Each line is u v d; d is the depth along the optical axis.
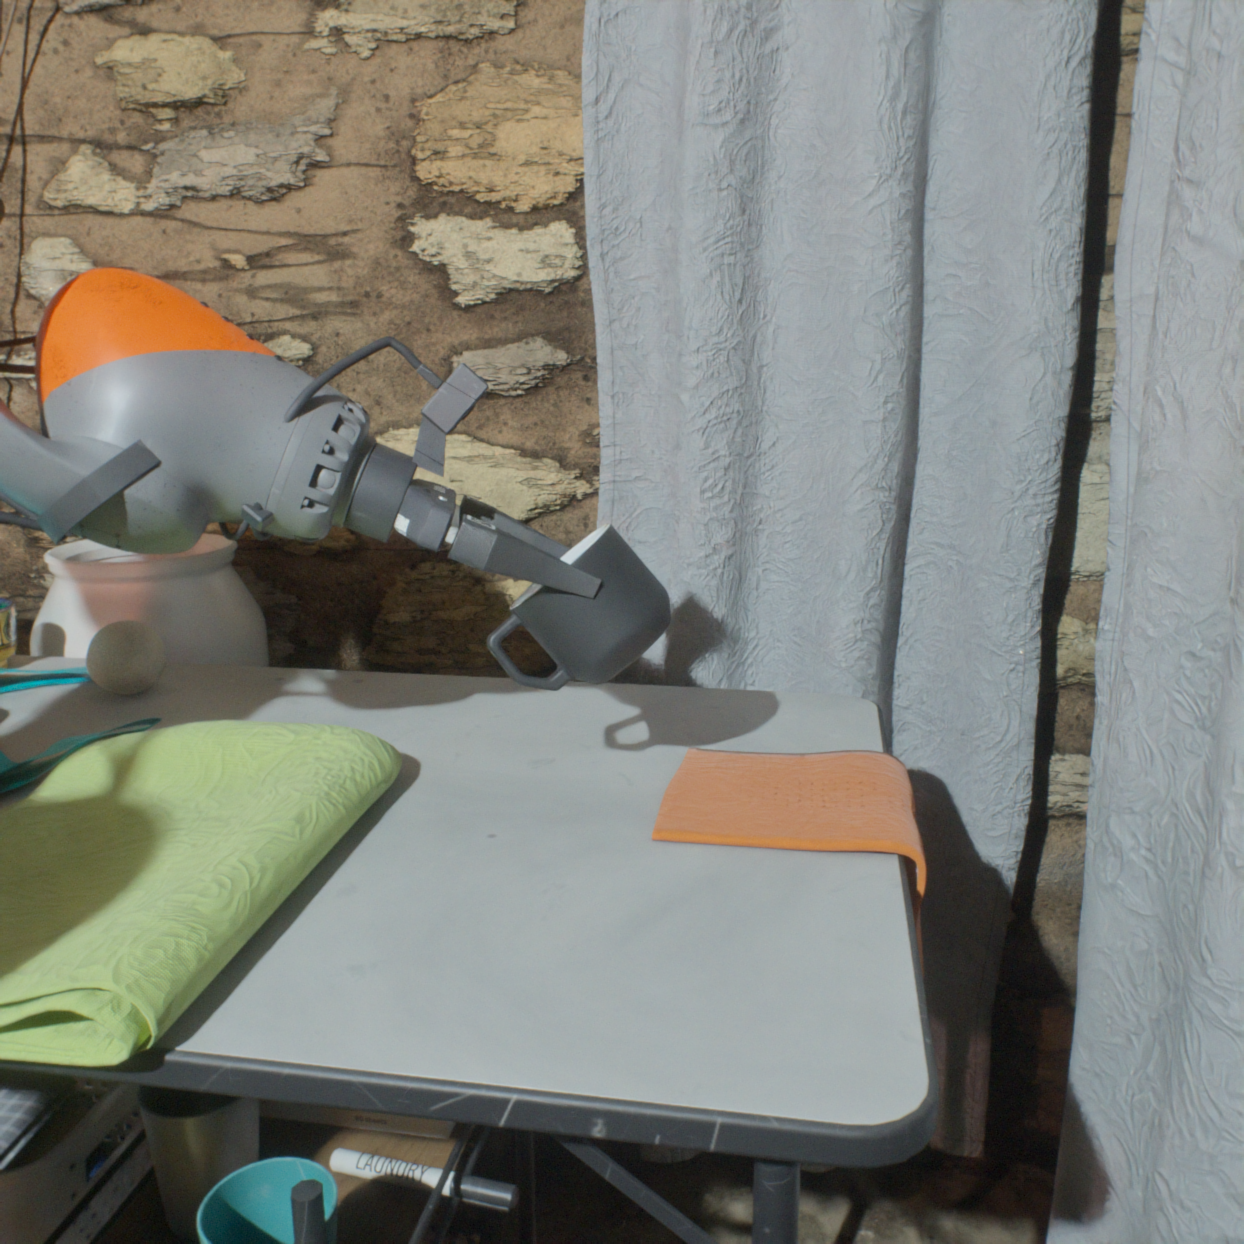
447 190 1.345
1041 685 1.339
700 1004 0.554
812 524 1.229
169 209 1.409
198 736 0.815
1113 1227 1.003
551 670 1.465
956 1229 1.407
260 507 0.690
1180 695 0.884
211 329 0.680
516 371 1.356
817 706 1.007
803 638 1.253
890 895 0.662
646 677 1.359
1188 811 0.869
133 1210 0.766
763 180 1.178
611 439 1.288
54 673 1.116
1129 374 1.049
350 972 0.584
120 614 1.208
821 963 0.590
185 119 1.386
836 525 1.190
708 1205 1.448
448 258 1.349
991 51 1.112
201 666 1.142
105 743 0.834
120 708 1.011
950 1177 1.495
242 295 1.412
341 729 0.823
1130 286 1.038
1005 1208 1.441
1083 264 1.242
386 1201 0.773
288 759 0.786
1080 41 1.069
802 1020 0.540
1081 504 1.287
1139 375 1.041
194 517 0.673
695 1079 0.497
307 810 0.697
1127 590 0.945
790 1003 0.554
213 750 0.802
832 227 1.146
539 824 0.762
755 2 1.125
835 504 1.190
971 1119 1.370
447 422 0.716
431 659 1.471
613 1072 0.502
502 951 0.603
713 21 1.098
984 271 1.162
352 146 1.354
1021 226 1.117
